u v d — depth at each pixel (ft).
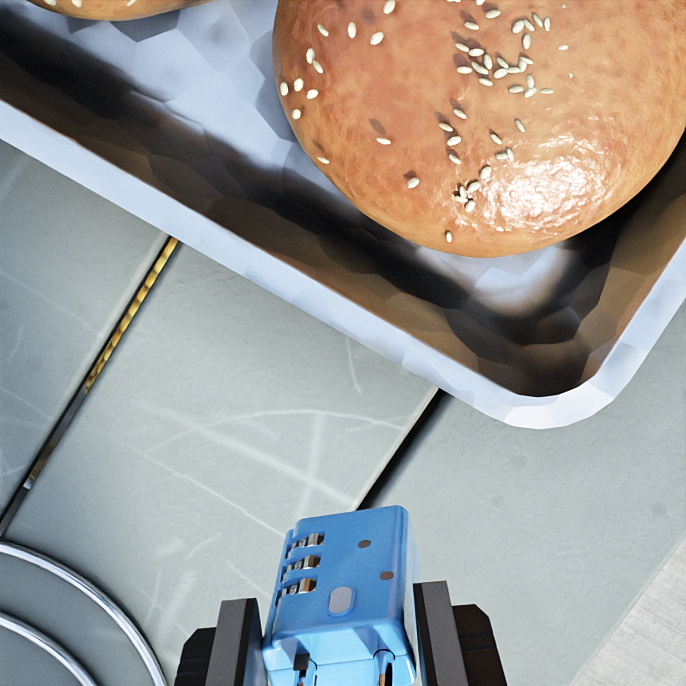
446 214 0.798
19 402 0.989
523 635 1.045
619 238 0.902
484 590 1.034
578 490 1.011
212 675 0.584
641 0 0.735
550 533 1.021
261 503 1.013
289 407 0.991
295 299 0.835
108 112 0.881
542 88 0.747
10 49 0.880
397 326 0.842
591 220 0.814
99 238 0.955
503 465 1.005
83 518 1.015
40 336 0.975
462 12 0.736
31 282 0.963
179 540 1.021
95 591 1.020
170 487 1.009
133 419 0.993
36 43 0.900
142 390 0.987
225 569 1.028
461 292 0.949
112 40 0.908
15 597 1.033
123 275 0.962
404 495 1.011
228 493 1.010
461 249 0.830
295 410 0.992
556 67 0.742
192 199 0.832
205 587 1.032
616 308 0.864
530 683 1.057
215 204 0.847
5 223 0.951
